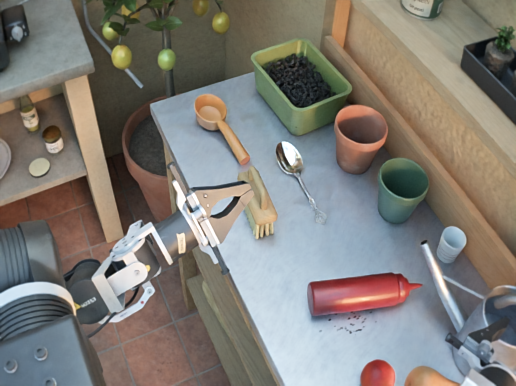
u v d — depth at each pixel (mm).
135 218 2080
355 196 1084
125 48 1445
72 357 446
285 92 1184
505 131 693
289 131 1188
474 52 767
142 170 1750
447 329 909
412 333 903
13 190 1647
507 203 955
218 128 1170
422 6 826
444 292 865
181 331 1802
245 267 972
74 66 1382
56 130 1709
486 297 800
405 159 1028
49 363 441
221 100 1181
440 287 864
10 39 1385
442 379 793
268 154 1143
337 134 1060
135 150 1863
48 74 1359
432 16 839
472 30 838
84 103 1526
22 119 1844
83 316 717
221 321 1582
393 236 1027
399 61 1141
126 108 2139
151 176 1738
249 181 1020
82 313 716
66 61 1392
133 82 2068
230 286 1085
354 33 1271
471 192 1046
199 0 1608
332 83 1209
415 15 842
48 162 1712
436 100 1066
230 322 1288
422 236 1030
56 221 2052
